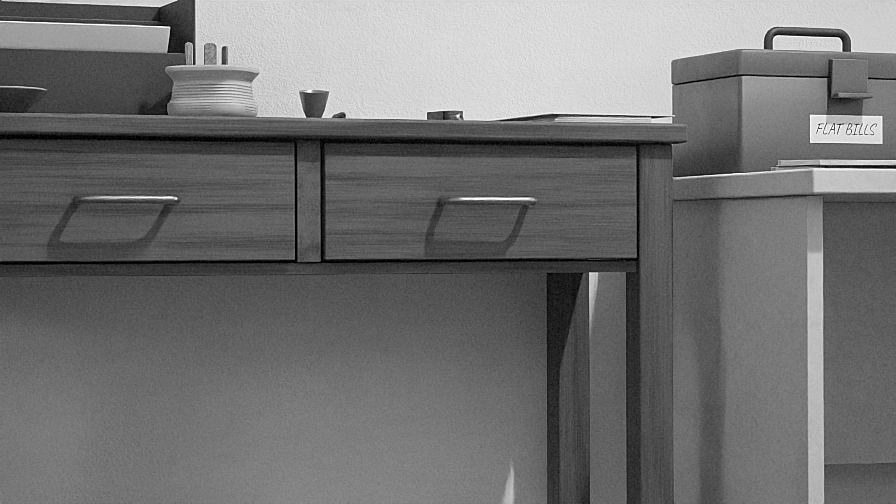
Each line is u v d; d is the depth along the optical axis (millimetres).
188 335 2495
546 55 2635
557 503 2569
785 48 2737
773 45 2732
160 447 2484
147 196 2156
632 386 2377
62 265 2168
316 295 2543
